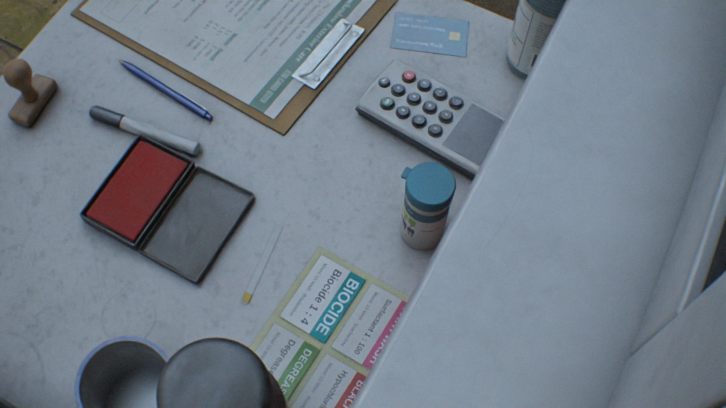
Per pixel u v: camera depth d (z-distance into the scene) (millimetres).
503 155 425
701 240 334
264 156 817
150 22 894
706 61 458
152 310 738
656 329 340
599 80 449
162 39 882
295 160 815
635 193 415
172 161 797
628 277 393
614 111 440
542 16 765
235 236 775
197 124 834
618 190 416
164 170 792
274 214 786
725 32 470
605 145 429
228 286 751
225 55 871
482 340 378
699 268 325
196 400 437
